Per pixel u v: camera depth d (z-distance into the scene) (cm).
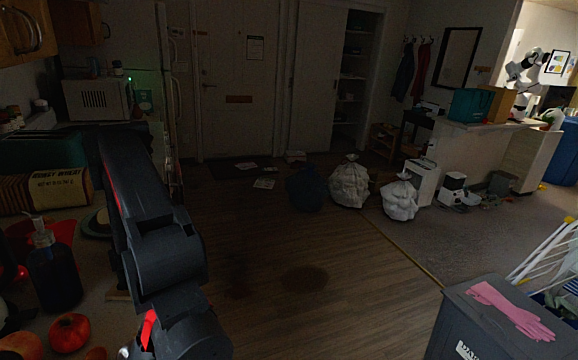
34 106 162.0
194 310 28.3
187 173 340.1
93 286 70.3
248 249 226.5
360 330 169.6
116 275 74.0
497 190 367.0
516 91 283.4
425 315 183.2
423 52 376.9
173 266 28.3
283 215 275.0
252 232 246.8
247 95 360.6
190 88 331.3
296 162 386.0
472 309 118.5
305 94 394.5
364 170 296.1
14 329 57.2
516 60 530.7
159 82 234.5
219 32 320.2
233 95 353.8
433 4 367.3
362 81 461.5
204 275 32.4
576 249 159.3
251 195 305.0
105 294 68.5
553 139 334.1
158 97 238.5
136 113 200.9
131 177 35.2
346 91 503.8
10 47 71.5
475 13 320.6
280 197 306.3
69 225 73.4
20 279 67.1
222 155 379.3
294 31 358.7
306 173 368.7
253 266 210.0
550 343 106.6
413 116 375.1
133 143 40.6
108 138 40.2
